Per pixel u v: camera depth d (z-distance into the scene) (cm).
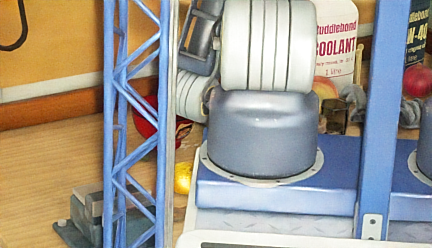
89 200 187.2
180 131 221.5
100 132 230.9
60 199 207.5
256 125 155.0
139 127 222.4
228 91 156.2
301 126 156.3
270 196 157.6
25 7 222.5
